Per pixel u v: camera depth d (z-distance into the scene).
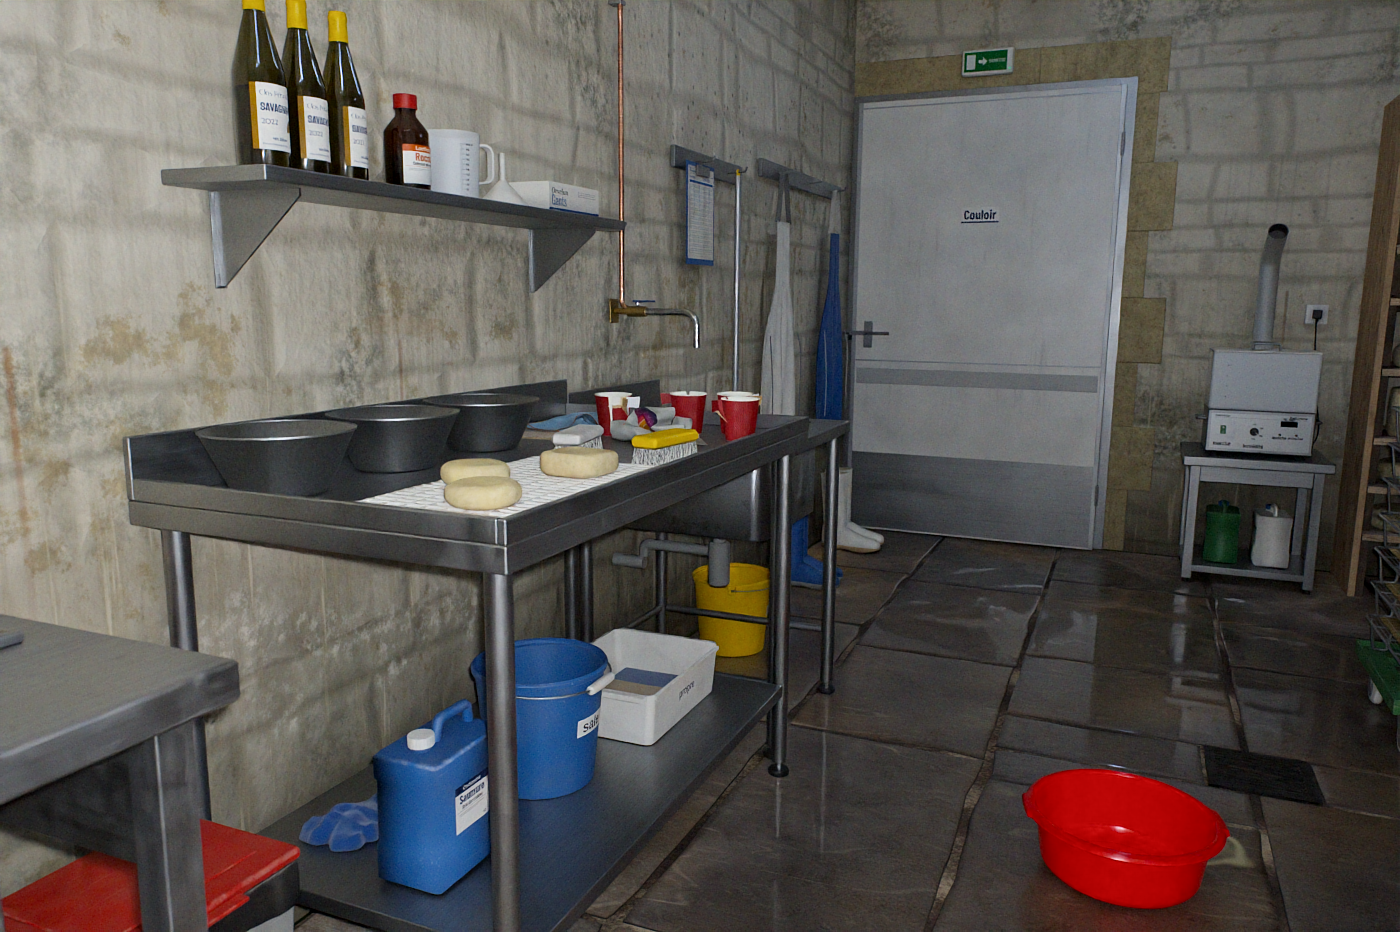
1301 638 3.697
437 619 2.325
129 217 1.557
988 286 4.945
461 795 1.659
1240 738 2.860
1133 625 3.824
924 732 2.860
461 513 1.335
